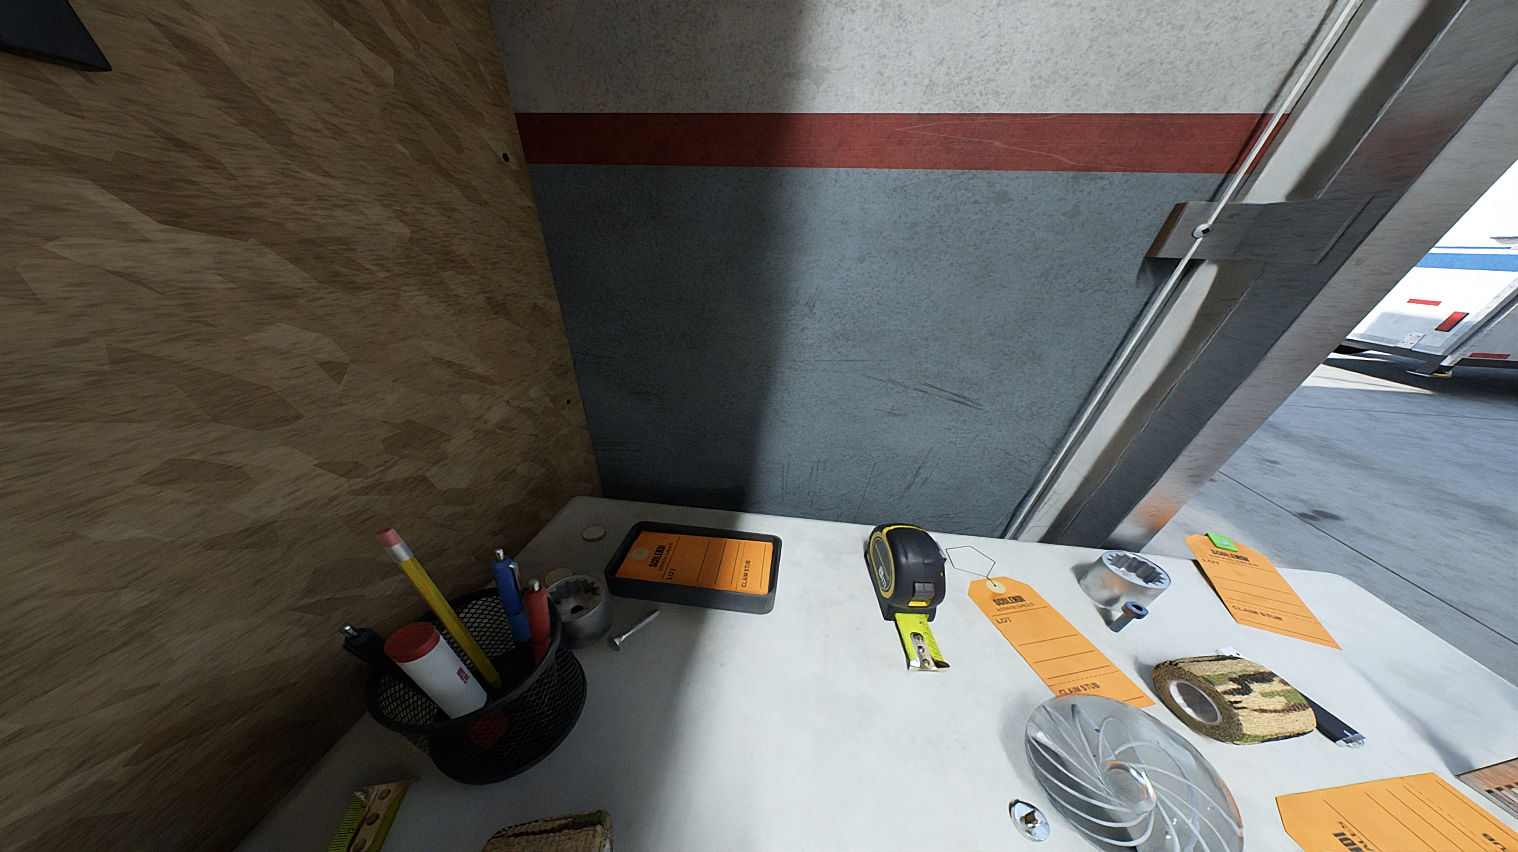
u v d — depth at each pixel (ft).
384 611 0.952
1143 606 0.998
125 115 0.516
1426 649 1.026
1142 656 0.985
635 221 1.265
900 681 0.911
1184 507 4.966
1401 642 1.043
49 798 0.528
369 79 0.777
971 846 0.665
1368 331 9.772
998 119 1.015
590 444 1.817
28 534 0.488
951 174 1.092
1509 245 7.940
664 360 1.538
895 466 1.685
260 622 0.722
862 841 0.666
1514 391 9.868
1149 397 1.337
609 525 1.368
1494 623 3.511
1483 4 0.711
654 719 0.825
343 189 0.759
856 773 0.751
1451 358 8.563
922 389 1.468
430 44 0.882
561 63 1.065
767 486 1.846
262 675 0.736
